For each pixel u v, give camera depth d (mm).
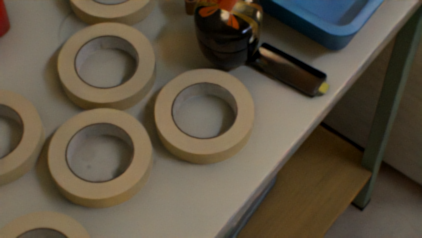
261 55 1102
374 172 1748
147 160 1013
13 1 1168
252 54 1089
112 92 1063
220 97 1084
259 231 1677
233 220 1009
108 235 991
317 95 1085
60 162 1013
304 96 1084
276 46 1125
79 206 1011
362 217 1877
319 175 1738
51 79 1103
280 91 1089
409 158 1828
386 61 1645
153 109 1078
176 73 1105
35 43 1132
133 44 1099
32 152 1021
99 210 1008
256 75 1102
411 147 1794
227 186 1021
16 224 974
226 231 1010
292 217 1692
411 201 1895
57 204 1012
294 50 1121
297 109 1075
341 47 1108
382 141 1636
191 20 1148
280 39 1130
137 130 1034
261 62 1097
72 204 1012
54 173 1006
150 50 1094
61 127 1038
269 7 1129
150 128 1064
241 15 1044
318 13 1146
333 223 1697
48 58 1120
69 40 1104
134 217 1002
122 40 1106
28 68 1112
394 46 1411
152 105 1081
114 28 1113
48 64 1115
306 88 1077
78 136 1040
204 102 1082
